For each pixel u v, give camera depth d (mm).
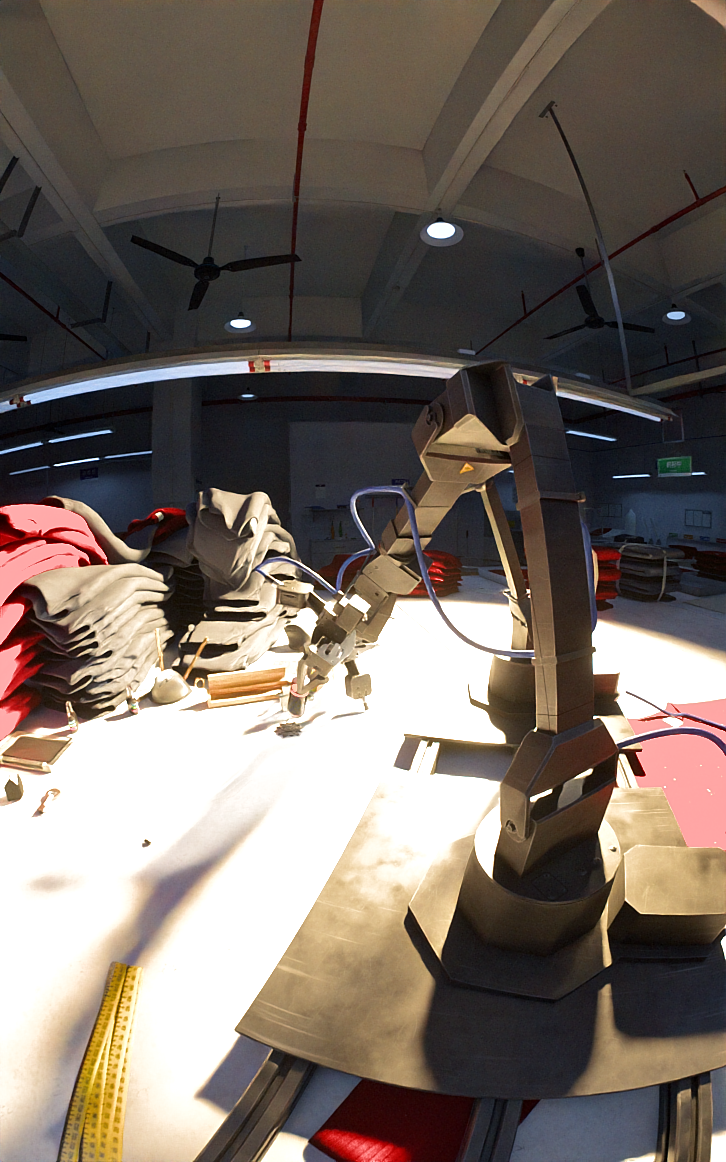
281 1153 67
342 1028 167
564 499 243
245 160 2013
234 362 1501
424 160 2215
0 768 452
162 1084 107
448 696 720
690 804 364
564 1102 85
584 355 6156
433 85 1353
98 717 675
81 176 1489
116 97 1013
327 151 2097
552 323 5245
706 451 5724
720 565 1863
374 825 399
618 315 1771
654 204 2103
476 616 1422
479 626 1295
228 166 2004
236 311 5140
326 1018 175
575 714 240
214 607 1197
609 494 8898
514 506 9193
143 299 3590
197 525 1174
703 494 5989
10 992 131
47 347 4626
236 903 315
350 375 7378
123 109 1177
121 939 241
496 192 2380
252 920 295
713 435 5464
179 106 1355
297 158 1718
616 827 339
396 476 6126
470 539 6509
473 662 884
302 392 7954
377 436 5965
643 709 652
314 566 5725
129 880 319
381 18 674
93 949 218
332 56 1069
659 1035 99
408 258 3343
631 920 190
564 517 244
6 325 3727
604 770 257
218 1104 102
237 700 773
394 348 1609
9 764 465
